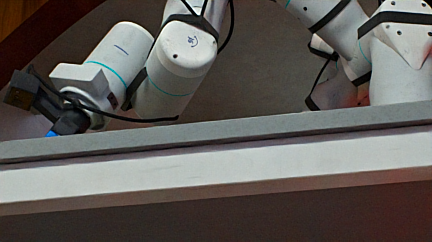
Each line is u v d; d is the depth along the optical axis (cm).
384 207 99.3
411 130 71.8
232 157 73.6
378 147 71.7
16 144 76.6
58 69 124.1
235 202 94.1
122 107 130.6
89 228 103.0
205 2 122.3
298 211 99.4
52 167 76.1
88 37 508.0
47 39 343.6
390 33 133.0
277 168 72.4
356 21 144.6
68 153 75.4
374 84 134.8
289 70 568.4
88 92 121.3
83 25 492.8
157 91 124.2
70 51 525.5
